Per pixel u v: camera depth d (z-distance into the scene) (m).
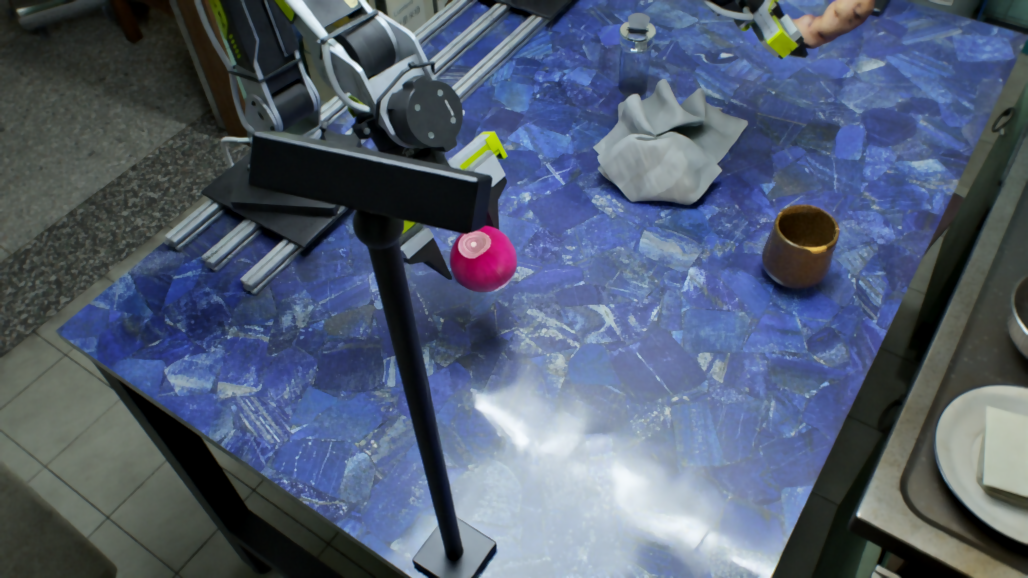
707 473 0.866
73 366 1.918
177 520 1.671
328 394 0.943
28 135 2.446
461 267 0.889
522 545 0.824
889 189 1.116
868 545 1.002
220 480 1.335
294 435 0.911
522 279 1.039
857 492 1.325
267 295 1.037
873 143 1.174
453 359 0.967
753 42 1.332
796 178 1.135
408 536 0.834
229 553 1.625
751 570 0.801
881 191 1.114
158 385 0.959
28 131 2.458
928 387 0.884
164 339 1.000
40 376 1.906
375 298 1.028
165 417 1.160
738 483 0.858
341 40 0.790
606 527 0.833
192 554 1.626
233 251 1.075
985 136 2.300
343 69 0.778
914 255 1.042
